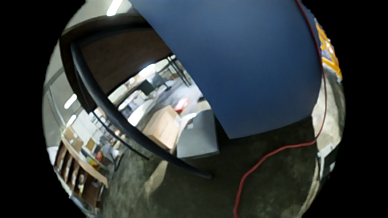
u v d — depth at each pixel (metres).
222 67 0.242
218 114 0.378
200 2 0.116
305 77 0.124
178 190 0.385
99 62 0.213
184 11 0.144
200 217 0.200
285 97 0.217
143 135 0.186
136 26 0.211
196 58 0.244
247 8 0.093
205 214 0.208
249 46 0.172
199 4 0.122
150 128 0.723
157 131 0.667
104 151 1.142
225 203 0.223
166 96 2.501
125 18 0.132
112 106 0.138
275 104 0.254
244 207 0.162
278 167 0.203
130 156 1.083
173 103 1.613
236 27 0.148
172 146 0.743
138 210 0.289
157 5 0.127
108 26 0.102
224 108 0.347
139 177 0.622
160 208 0.298
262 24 0.110
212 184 0.336
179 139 0.542
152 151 0.195
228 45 0.191
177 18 0.163
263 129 0.361
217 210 0.207
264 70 0.199
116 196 0.462
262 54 0.171
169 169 0.554
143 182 0.548
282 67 0.162
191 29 0.183
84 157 1.806
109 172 1.120
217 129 0.606
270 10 0.062
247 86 0.256
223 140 0.511
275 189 0.141
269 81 0.213
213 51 0.216
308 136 0.151
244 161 0.340
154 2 0.117
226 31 0.165
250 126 0.373
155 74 2.485
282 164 0.197
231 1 0.093
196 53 0.233
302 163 0.114
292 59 0.125
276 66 0.172
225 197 0.248
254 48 0.170
